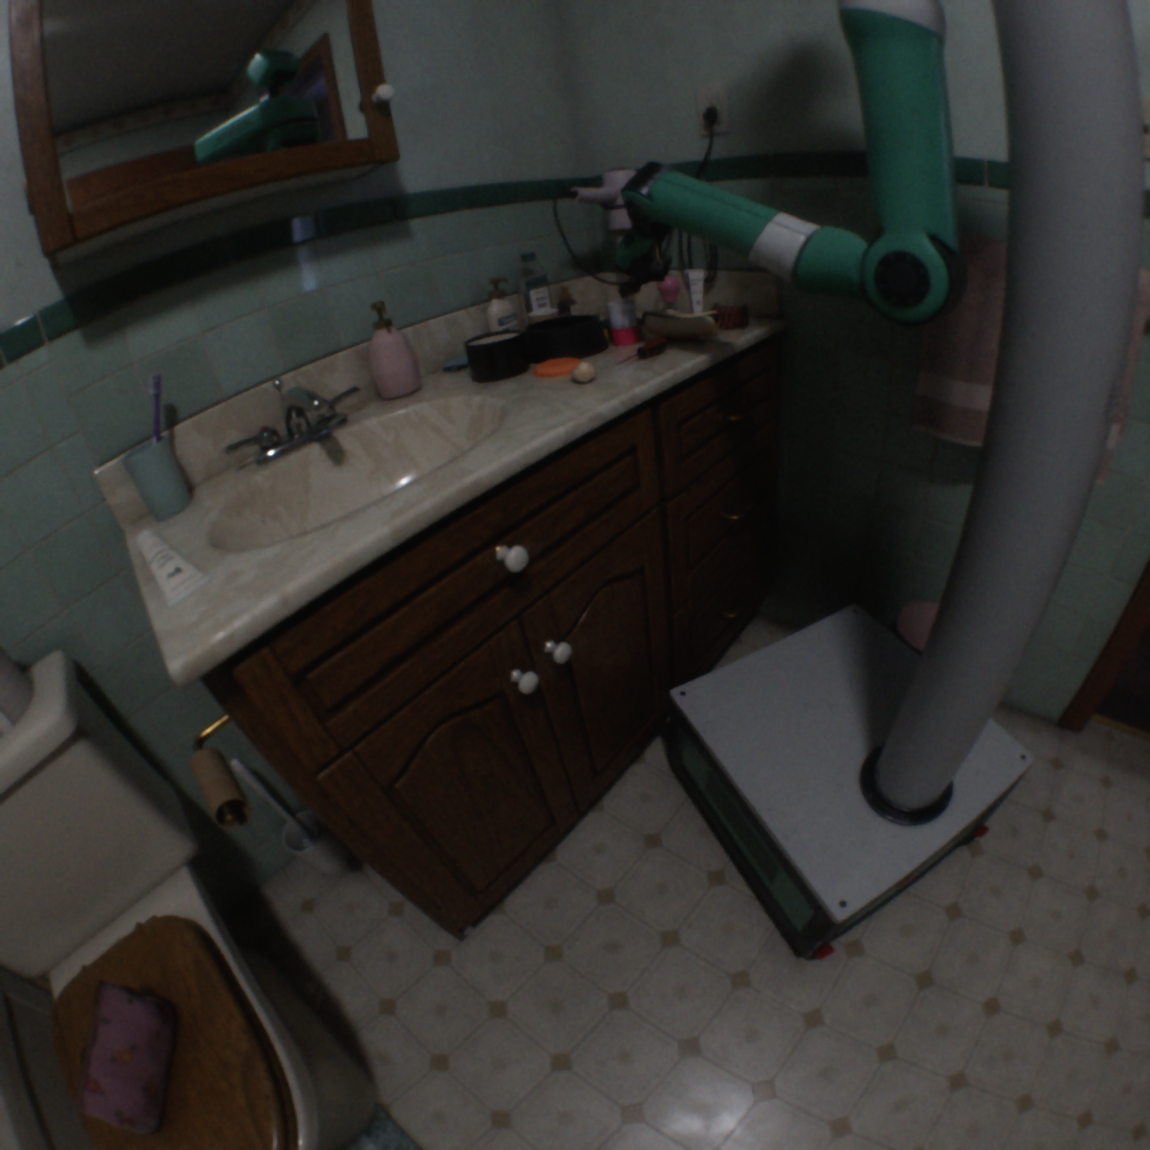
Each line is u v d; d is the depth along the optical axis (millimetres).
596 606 782
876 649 940
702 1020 684
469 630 597
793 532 1283
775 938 785
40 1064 341
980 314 674
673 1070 616
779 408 1103
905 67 296
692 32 724
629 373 760
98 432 559
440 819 654
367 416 793
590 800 966
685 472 861
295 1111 339
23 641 524
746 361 921
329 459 747
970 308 674
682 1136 514
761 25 644
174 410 641
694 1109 552
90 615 608
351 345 835
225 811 444
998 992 566
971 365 728
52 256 375
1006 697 1060
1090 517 750
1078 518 357
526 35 808
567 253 1126
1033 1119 339
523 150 939
